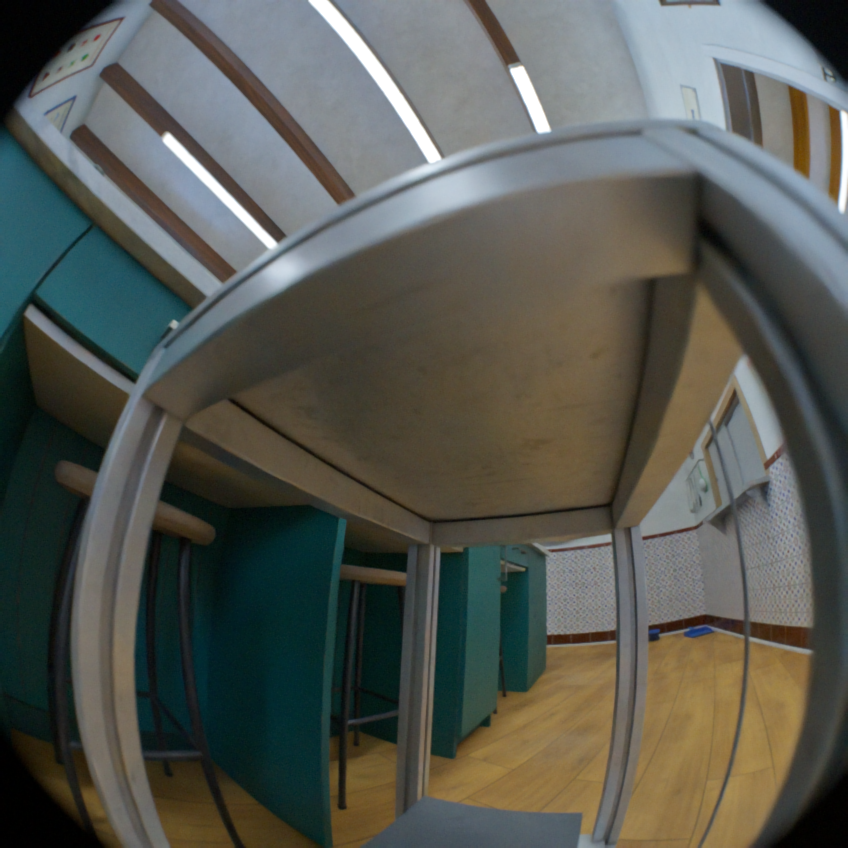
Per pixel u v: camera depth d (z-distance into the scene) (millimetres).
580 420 224
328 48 921
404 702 378
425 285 91
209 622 579
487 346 166
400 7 704
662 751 466
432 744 716
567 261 79
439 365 181
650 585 2595
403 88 1234
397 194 96
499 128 1459
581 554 3107
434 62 1072
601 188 58
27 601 179
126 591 112
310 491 285
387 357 177
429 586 463
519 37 864
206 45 566
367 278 89
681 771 327
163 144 1184
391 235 77
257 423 240
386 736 782
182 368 125
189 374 129
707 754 342
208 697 477
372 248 79
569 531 419
